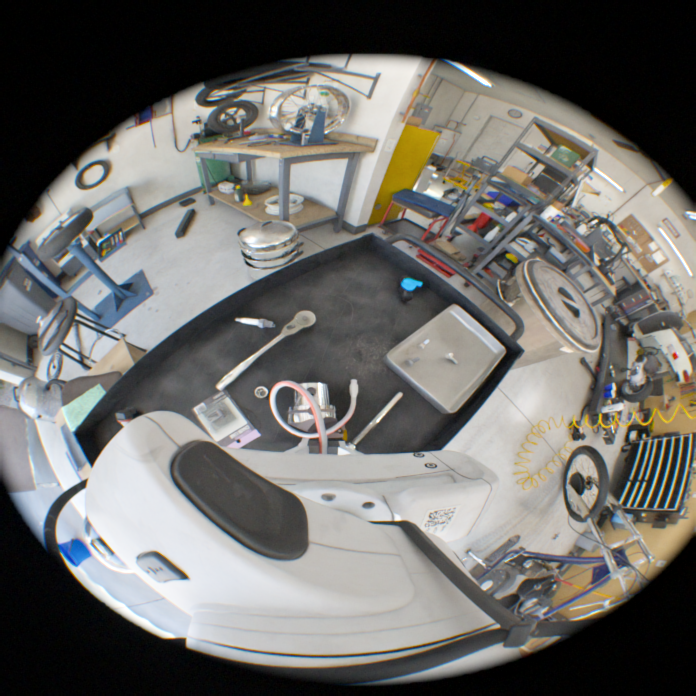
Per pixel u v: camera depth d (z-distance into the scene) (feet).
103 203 2.093
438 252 1.423
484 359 1.372
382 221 4.895
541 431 4.171
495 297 1.389
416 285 1.335
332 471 0.406
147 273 3.693
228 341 1.117
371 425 1.081
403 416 1.169
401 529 0.169
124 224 3.499
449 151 7.743
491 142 5.830
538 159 3.479
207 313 1.007
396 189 4.154
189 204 4.695
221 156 2.255
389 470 0.423
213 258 4.138
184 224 4.095
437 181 8.258
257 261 3.306
